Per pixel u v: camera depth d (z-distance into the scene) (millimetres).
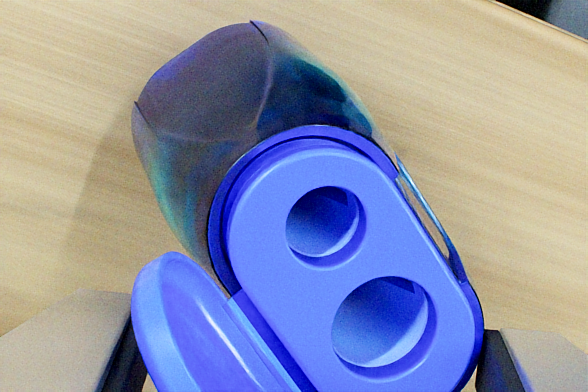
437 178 178
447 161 177
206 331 128
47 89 163
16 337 123
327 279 130
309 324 131
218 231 128
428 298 136
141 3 162
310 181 126
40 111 163
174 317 122
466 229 181
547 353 135
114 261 171
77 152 166
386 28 170
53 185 166
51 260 169
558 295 187
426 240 131
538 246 184
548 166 181
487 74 175
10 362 116
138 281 117
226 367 128
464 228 181
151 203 170
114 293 141
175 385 111
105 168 167
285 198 126
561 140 180
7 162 164
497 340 139
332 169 127
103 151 167
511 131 178
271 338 132
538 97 178
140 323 113
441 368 136
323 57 169
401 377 135
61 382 112
